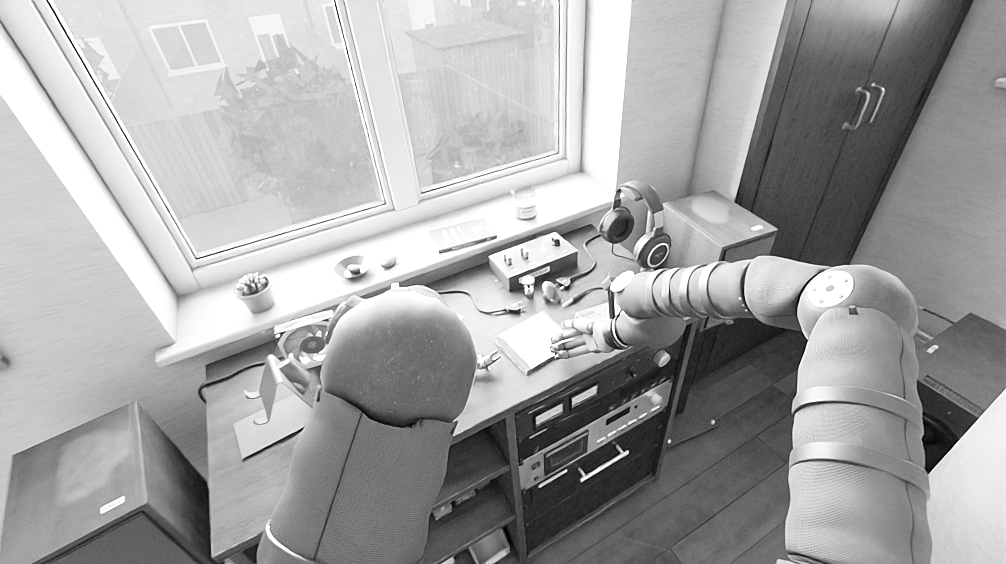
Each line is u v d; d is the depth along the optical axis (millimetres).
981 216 1698
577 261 1273
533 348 1035
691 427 1815
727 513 1578
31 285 847
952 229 1787
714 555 1480
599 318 1089
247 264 1201
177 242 1109
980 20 1531
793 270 525
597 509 1492
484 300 1182
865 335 421
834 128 1511
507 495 1216
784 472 1680
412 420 277
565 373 987
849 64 1372
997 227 1669
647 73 1290
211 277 1173
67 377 957
